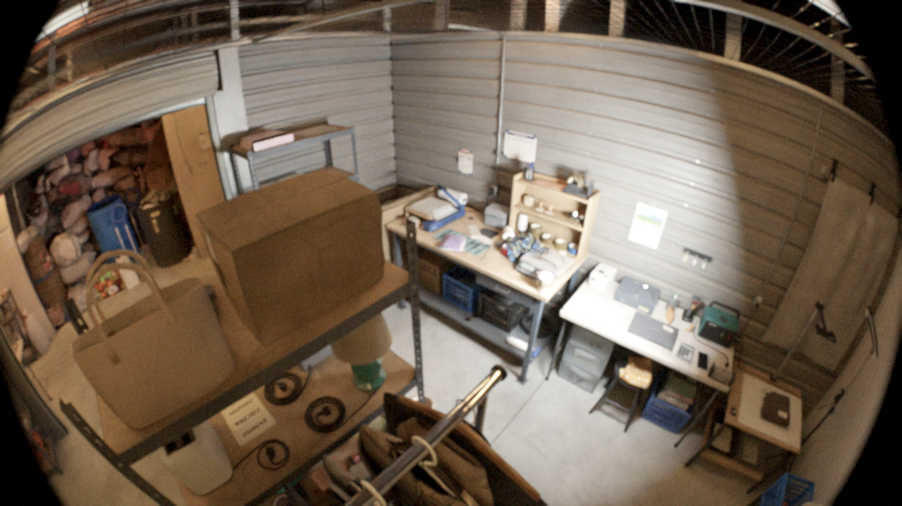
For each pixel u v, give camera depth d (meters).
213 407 0.594
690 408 2.052
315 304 0.803
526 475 1.945
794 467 1.400
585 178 2.409
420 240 2.716
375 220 0.873
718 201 1.814
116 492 1.357
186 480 0.658
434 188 3.366
